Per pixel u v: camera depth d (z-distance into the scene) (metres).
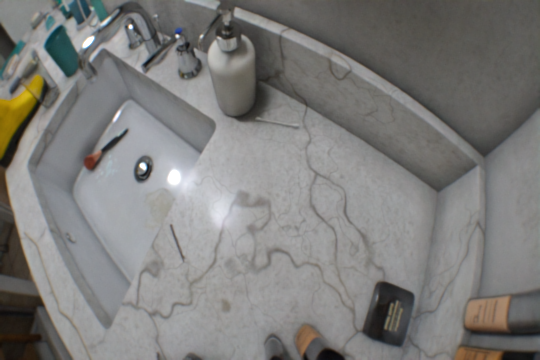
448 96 0.201
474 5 0.119
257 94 0.363
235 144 0.326
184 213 0.283
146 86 0.444
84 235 0.367
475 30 0.132
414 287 0.233
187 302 0.235
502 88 0.138
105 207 0.450
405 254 0.254
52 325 0.751
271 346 0.182
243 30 0.308
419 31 0.181
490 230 0.154
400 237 0.265
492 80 0.144
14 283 0.595
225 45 0.255
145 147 0.519
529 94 0.109
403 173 0.305
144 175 0.488
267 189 0.298
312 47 0.267
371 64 0.251
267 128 0.337
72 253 0.281
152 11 0.393
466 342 0.115
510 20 0.095
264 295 0.242
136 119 0.555
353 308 0.231
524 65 0.102
